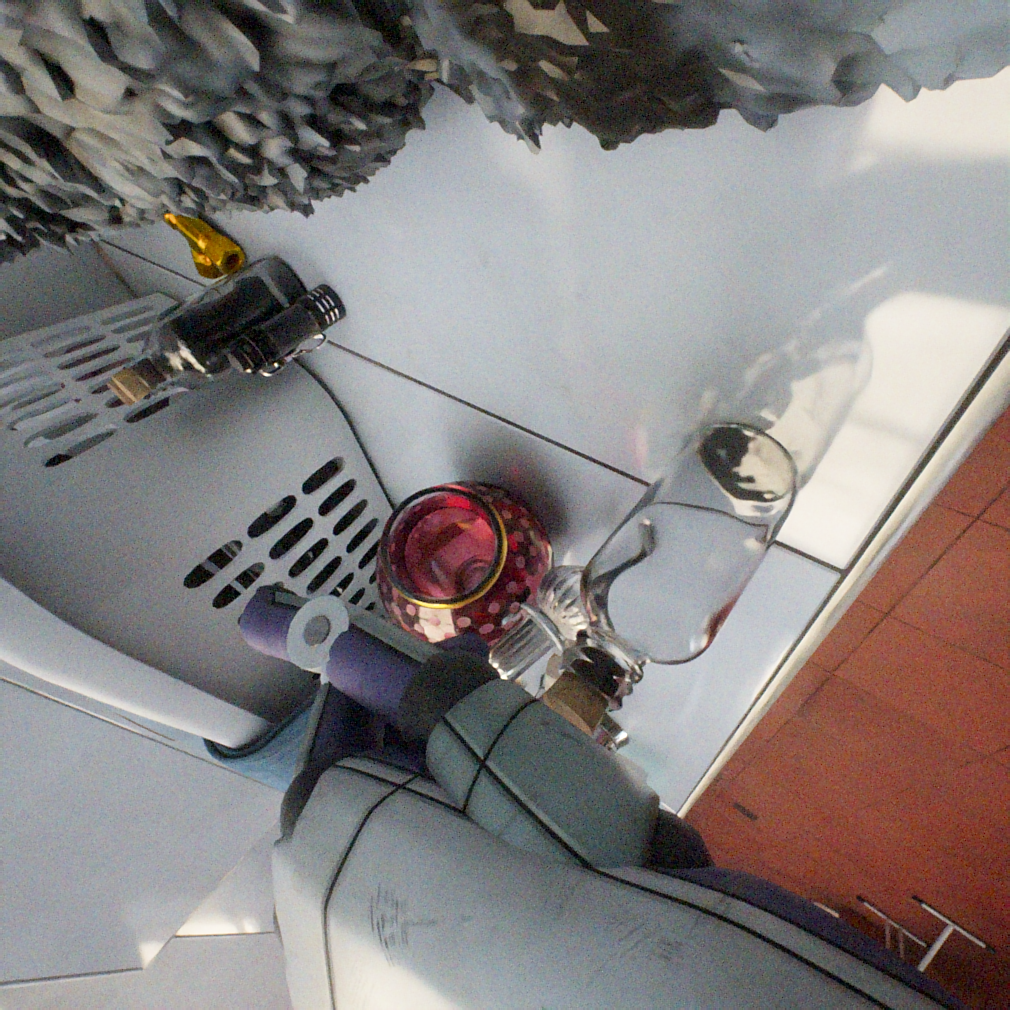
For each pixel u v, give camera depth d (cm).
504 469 28.2
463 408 26.4
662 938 6.3
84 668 25.6
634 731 46.7
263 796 103.4
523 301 18.6
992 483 104.9
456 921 7.1
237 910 126.7
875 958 6.2
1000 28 5.8
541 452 24.7
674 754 43.9
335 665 11.1
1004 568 115.7
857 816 247.4
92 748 69.6
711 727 34.8
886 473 14.4
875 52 6.7
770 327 13.6
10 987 75.9
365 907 7.6
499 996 6.5
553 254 16.3
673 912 6.6
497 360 21.9
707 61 8.2
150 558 28.5
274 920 9.6
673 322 15.3
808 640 21.6
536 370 20.8
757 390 15.1
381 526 44.8
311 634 11.6
